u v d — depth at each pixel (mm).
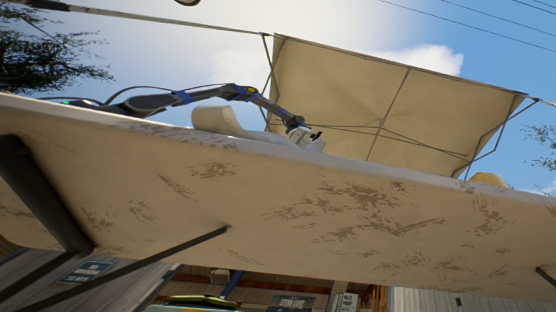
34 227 360
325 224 354
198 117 307
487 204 323
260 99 725
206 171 284
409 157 2878
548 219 344
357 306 7546
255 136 343
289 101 2145
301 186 300
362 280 479
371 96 2364
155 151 264
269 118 2026
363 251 405
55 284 2233
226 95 641
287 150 298
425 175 329
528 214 337
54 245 394
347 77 2110
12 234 373
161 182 296
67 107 266
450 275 463
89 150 264
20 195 276
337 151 2773
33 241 386
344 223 352
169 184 299
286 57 1876
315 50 1866
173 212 336
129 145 259
